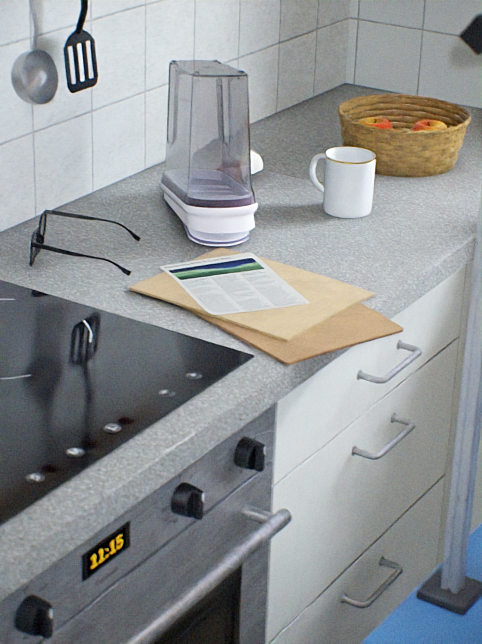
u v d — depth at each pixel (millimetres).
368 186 2410
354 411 2170
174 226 2362
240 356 1919
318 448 2094
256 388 1848
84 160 2459
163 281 2136
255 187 2547
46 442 1696
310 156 2715
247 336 1978
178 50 2617
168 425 1753
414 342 2303
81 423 1740
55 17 2305
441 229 2386
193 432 1739
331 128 2880
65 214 2281
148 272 2184
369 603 2296
